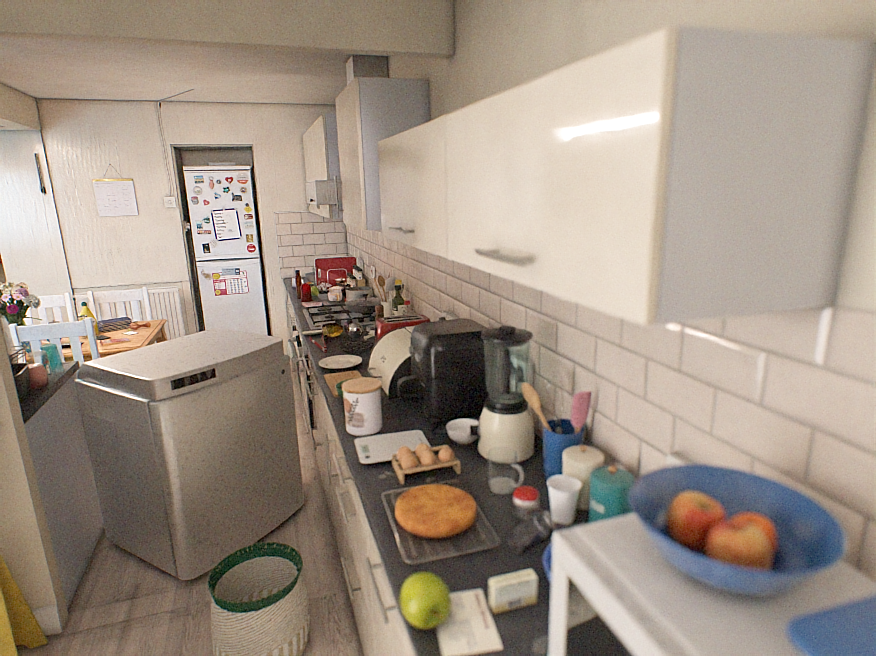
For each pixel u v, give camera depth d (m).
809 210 0.767
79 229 4.515
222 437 2.459
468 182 1.265
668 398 1.185
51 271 4.505
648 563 0.777
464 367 1.851
